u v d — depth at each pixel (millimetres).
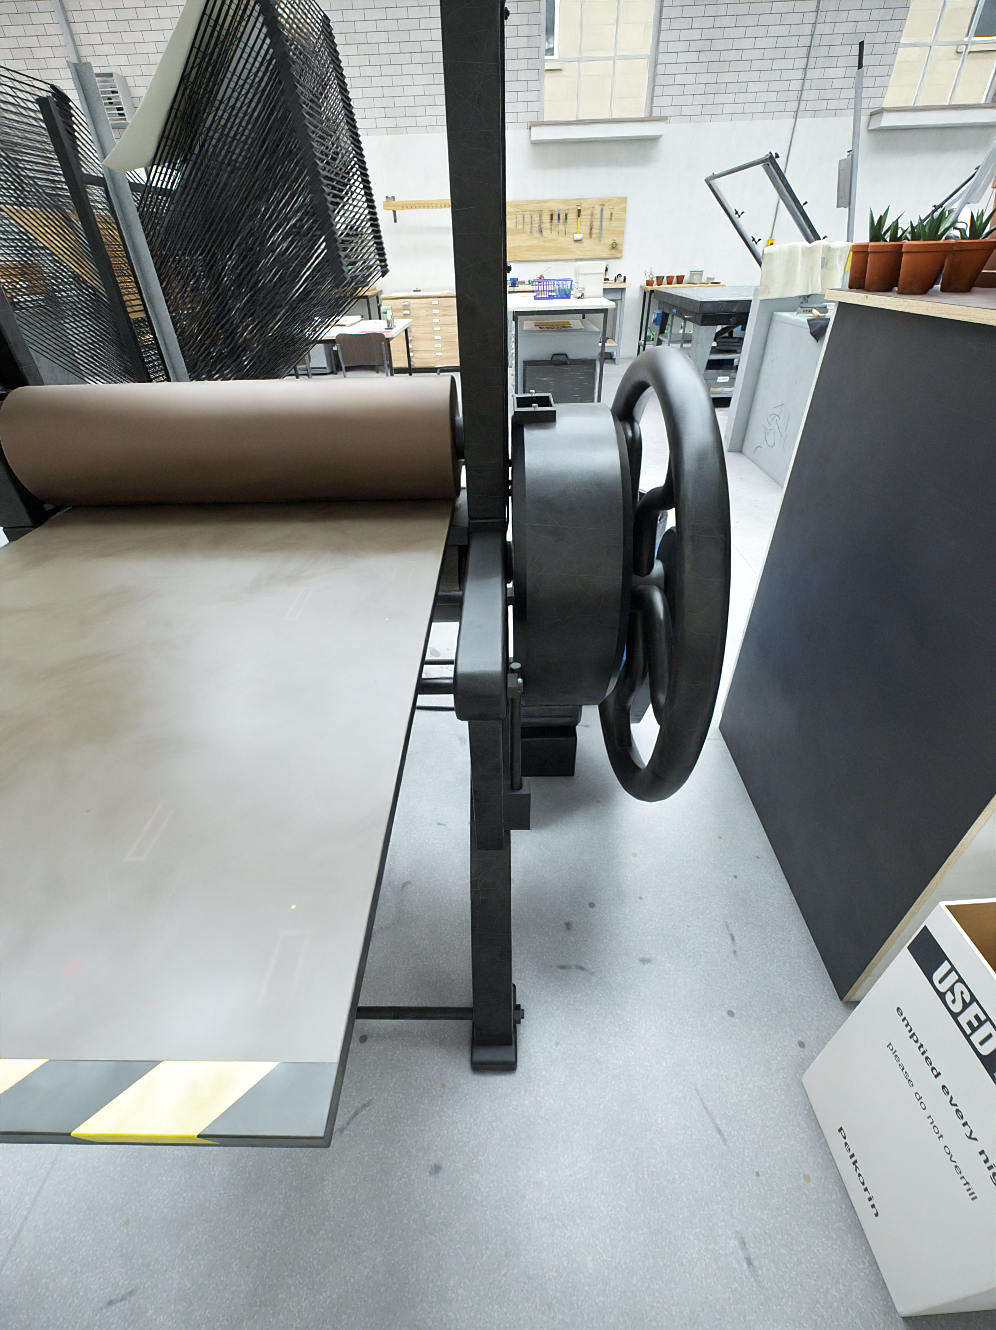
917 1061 769
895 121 6308
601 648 949
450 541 1053
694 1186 955
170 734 568
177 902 419
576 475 894
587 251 7250
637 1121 1028
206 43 1979
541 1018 1169
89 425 954
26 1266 900
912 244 954
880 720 1043
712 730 1845
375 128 6624
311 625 728
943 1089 727
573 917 1344
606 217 7044
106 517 1056
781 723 1423
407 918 1353
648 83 6476
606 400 5819
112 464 975
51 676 653
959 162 6707
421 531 963
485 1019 1062
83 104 2047
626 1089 1067
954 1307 785
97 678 648
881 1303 845
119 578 851
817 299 3691
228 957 385
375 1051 1129
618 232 7130
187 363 2576
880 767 1044
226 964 382
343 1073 342
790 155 6698
